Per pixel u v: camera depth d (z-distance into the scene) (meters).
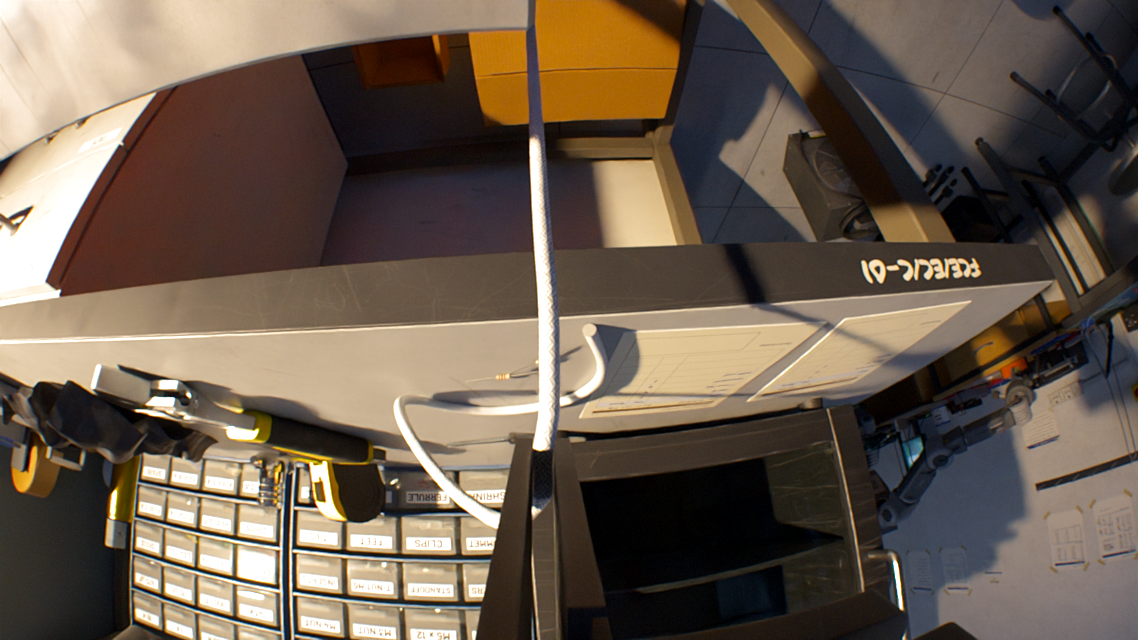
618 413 0.303
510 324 0.162
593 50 0.666
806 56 0.371
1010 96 0.904
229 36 0.060
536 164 0.137
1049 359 1.074
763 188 1.351
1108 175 0.837
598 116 0.810
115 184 0.278
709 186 1.333
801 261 0.177
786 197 1.396
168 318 0.152
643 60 0.685
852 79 0.947
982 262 0.185
